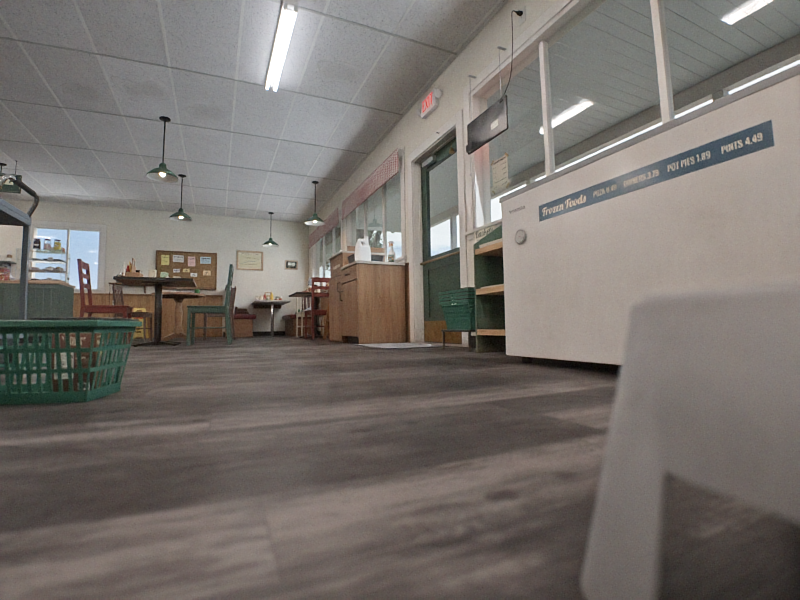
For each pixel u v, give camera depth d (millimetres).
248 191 7479
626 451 269
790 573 296
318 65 3863
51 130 4907
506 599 287
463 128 3655
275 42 3457
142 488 495
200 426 815
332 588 303
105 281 8027
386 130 5221
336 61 3810
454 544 364
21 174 6267
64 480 515
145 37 3378
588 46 3593
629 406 273
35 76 3813
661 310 259
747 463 195
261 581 311
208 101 4430
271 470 562
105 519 410
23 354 1239
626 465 267
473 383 1371
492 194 7401
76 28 3216
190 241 8737
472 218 3486
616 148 1487
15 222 2062
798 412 177
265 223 9427
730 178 1139
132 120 4769
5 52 3435
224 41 3480
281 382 1461
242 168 6378
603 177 1540
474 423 818
